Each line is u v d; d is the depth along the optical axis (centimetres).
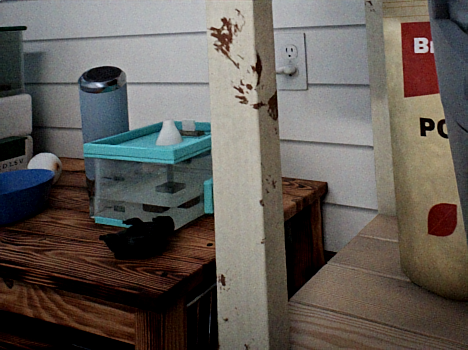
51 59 147.5
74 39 143.4
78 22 142.7
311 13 109.7
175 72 127.1
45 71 148.6
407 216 70.5
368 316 64.4
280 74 112.6
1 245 88.3
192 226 88.8
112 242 77.0
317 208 105.0
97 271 75.8
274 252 56.0
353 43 105.3
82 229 91.5
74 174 125.6
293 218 104.6
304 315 65.2
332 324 63.2
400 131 72.1
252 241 55.1
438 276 67.4
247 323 55.4
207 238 83.5
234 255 56.2
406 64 72.4
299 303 68.3
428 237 68.4
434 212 68.0
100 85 97.7
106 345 92.6
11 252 85.2
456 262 66.2
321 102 108.7
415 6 73.7
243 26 55.7
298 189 103.4
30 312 81.5
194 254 78.3
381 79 94.9
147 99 131.2
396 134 73.4
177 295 70.3
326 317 64.6
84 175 124.0
